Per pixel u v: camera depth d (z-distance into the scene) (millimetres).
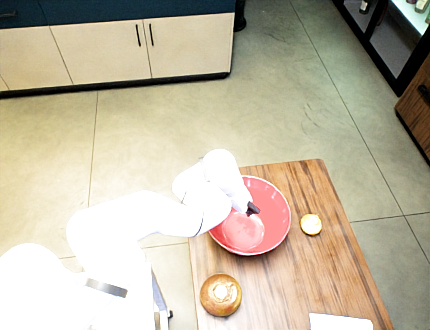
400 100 2425
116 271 494
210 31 2380
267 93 2736
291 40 3167
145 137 2456
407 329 1704
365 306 1072
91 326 828
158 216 616
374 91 2751
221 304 992
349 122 2547
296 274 1132
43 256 538
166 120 2557
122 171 2277
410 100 2324
